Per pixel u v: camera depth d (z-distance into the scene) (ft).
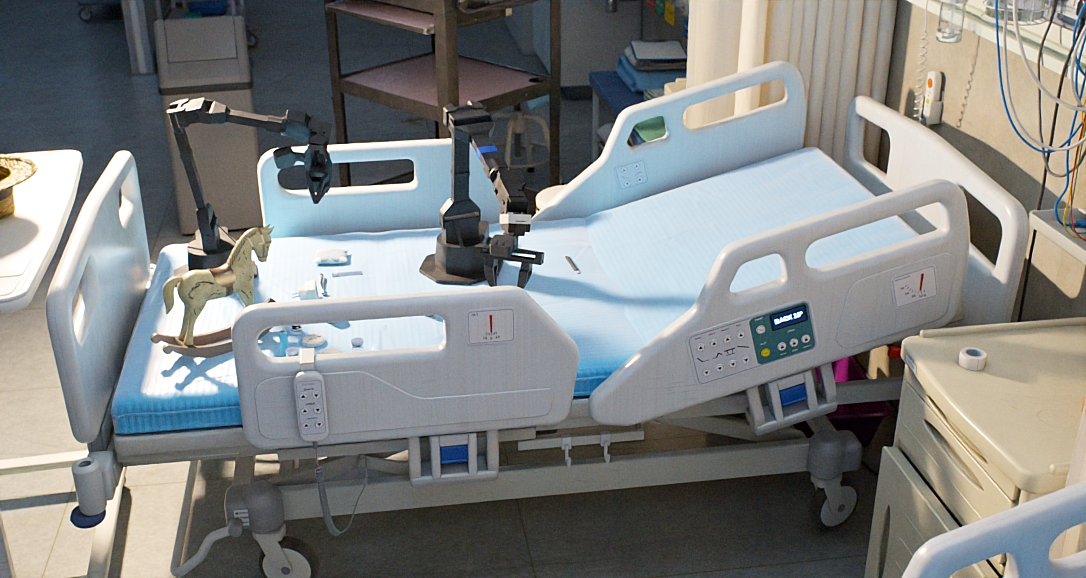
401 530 10.140
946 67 10.332
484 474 8.563
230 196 15.884
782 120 11.092
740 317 8.228
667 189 11.223
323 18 27.715
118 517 10.351
